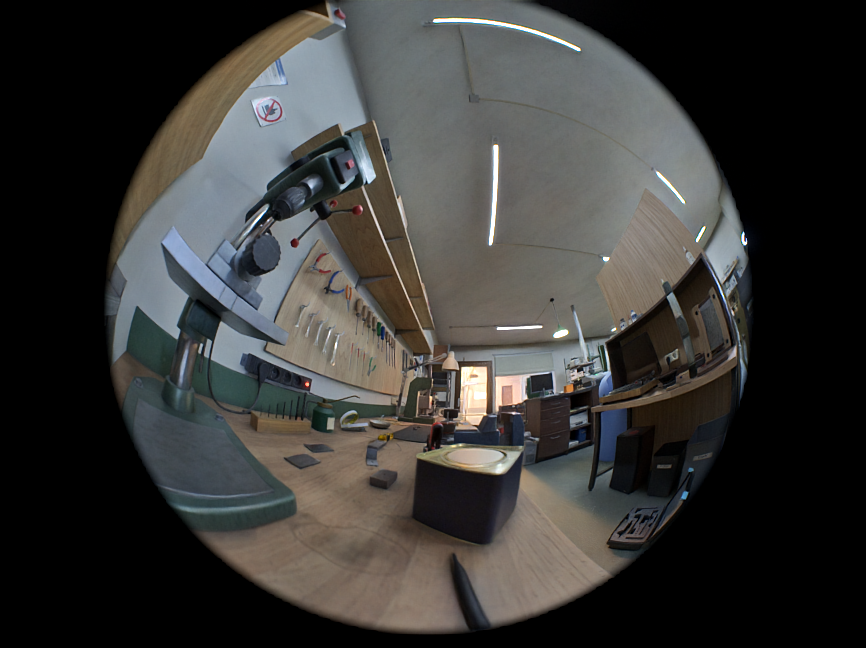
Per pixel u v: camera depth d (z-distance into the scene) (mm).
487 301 3065
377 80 430
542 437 1469
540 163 973
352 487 142
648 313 497
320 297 645
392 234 1132
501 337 4482
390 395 1416
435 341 4490
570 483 595
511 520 72
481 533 54
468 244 2028
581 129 476
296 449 194
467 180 1316
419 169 1255
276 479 66
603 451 707
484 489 85
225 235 203
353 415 803
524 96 444
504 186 1298
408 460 311
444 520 79
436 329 4260
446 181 1352
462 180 1323
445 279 2650
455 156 1112
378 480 168
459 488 97
